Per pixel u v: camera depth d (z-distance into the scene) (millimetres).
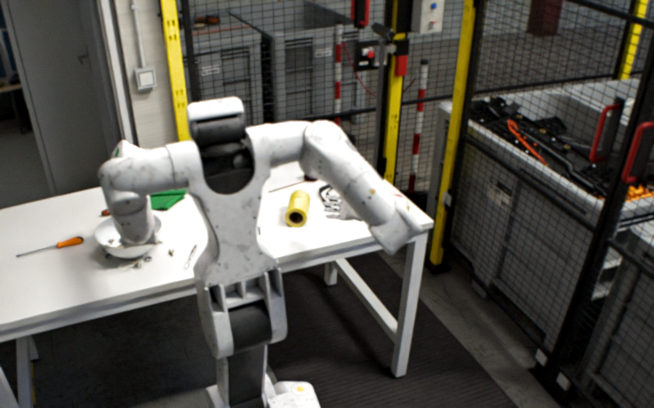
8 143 5010
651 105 1596
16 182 4366
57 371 2736
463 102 2525
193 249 1972
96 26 2424
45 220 2235
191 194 1301
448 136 2706
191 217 2164
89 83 3600
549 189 2292
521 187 2475
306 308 2957
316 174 1348
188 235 2069
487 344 2675
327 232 2023
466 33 2362
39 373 2733
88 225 2178
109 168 1278
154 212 2214
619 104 1690
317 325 2853
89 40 2834
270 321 1520
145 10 2358
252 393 1814
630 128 1686
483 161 2687
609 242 1894
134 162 1248
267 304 1508
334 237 1995
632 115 1665
